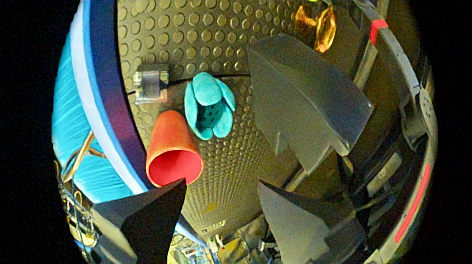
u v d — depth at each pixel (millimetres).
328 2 218
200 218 730
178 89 207
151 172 165
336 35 340
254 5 179
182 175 229
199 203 558
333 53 402
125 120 154
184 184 94
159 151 144
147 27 114
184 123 216
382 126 688
